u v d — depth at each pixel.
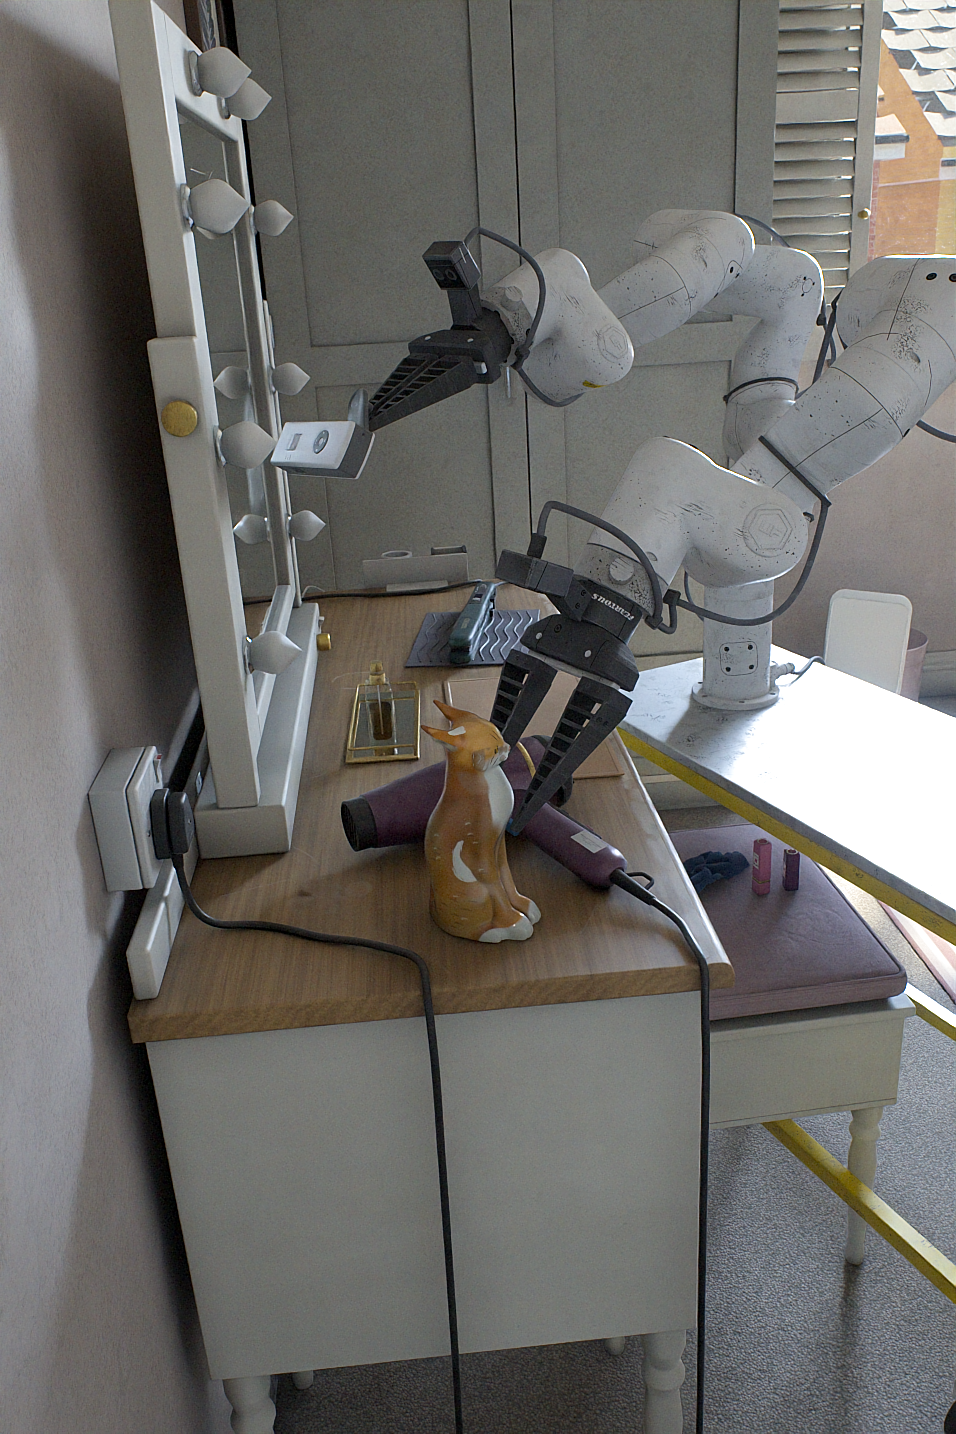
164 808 0.939
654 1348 1.098
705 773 1.523
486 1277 1.041
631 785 1.216
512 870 1.067
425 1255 1.026
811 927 1.504
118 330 1.131
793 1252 1.611
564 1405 1.420
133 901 1.014
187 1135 0.959
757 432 1.511
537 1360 1.478
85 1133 0.829
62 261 0.951
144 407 1.221
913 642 3.149
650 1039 0.961
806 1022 1.401
